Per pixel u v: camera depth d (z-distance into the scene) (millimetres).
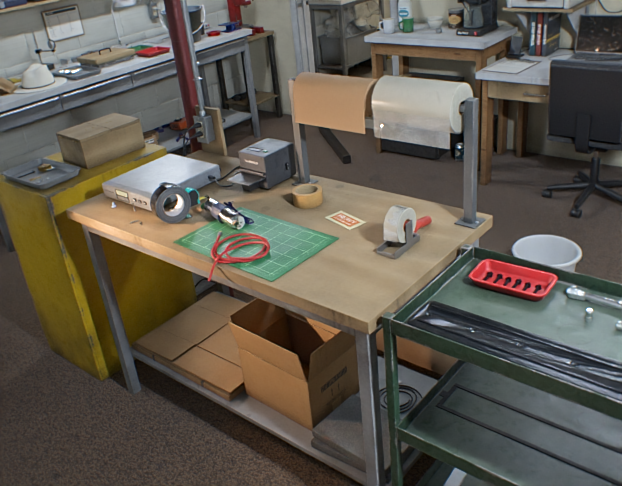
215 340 2757
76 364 3094
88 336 2871
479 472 1664
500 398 1917
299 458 2461
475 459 1728
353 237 2065
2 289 3831
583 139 3660
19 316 3549
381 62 4862
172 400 2821
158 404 2808
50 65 4710
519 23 4502
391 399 1769
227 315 2911
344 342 2281
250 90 5561
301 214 2249
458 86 1887
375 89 2033
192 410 2753
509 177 4486
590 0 4064
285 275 1903
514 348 1526
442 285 1823
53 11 4790
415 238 1982
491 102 4196
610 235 3667
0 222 4153
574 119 3659
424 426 1850
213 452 2532
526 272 1804
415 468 2363
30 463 2579
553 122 3746
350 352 2345
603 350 1520
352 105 2113
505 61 4230
